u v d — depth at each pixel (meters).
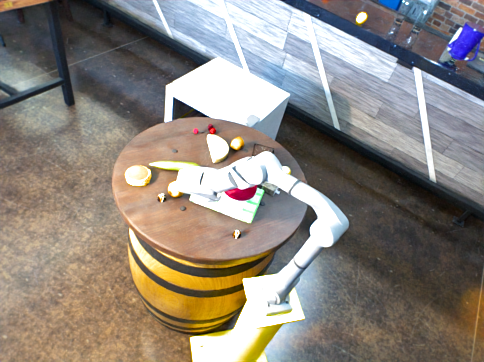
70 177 2.284
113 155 2.492
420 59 2.292
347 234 2.547
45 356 1.616
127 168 1.266
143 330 1.791
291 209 1.331
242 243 1.178
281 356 1.874
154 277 1.368
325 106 3.103
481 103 2.490
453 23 4.882
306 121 3.296
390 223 2.729
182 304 1.445
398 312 2.227
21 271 1.833
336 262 2.362
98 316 1.782
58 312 1.749
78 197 2.202
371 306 2.207
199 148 1.423
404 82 2.662
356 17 2.451
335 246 2.449
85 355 1.657
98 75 3.029
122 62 3.236
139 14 3.516
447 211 2.991
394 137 2.956
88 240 2.034
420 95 2.652
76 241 2.012
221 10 3.054
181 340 1.804
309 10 2.454
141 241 1.311
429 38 2.539
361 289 2.271
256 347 1.327
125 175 1.243
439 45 2.495
